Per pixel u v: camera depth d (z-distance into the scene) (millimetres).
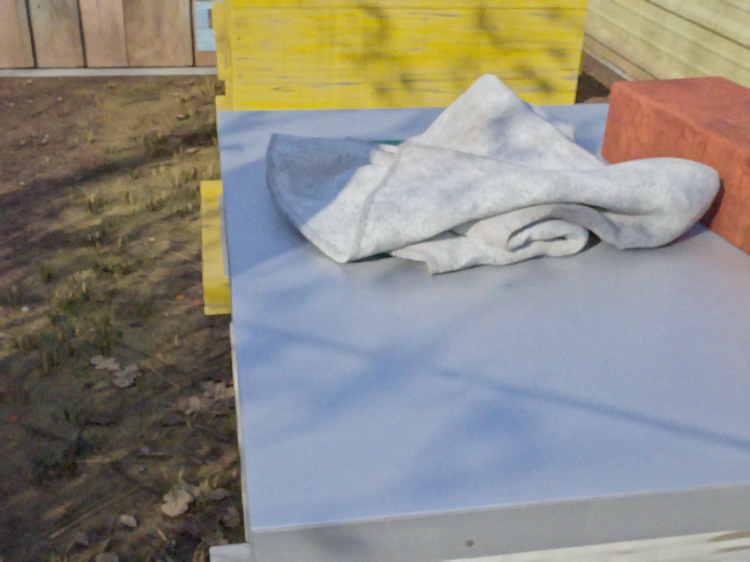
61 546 1609
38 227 2754
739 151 512
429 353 414
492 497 330
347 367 401
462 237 498
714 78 640
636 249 519
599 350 422
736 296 474
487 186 477
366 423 366
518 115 580
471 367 405
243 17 1199
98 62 4254
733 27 3544
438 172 514
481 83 601
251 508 320
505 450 354
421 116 721
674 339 433
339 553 324
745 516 352
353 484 333
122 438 1879
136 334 2237
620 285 480
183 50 4278
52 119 3640
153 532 1647
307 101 1269
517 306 455
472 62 1285
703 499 343
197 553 1578
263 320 434
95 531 1644
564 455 353
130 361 2132
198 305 2369
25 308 2315
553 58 1304
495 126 579
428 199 477
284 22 1211
